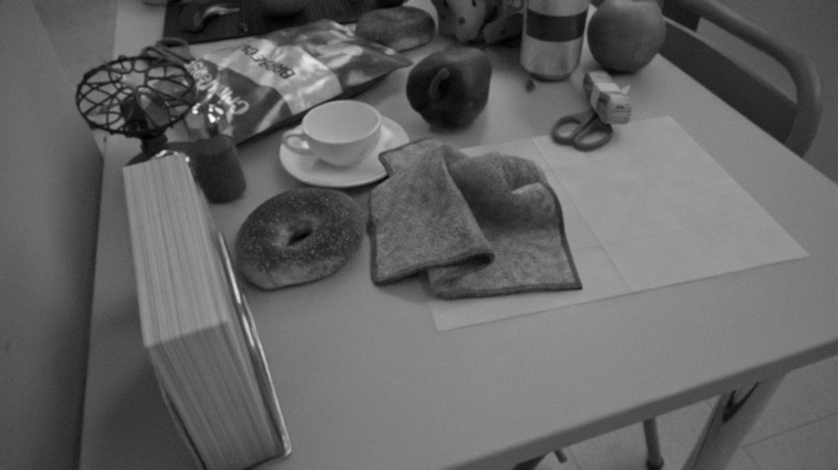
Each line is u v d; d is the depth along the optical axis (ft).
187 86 1.722
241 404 1.052
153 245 1.045
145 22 2.735
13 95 1.484
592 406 1.271
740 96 2.320
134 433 1.254
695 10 2.406
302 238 1.670
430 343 1.400
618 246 1.611
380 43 2.403
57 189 1.631
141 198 1.139
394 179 1.690
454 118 1.940
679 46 2.580
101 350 1.411
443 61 1.879
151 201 1.132
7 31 1.548
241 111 1.950
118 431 1.258
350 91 2.127
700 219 1.680
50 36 8.372
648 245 1.611
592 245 1.617
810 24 5.186
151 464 1.204
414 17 2.471
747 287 1.498
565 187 1.797
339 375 1.343
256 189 1.833
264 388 1.100
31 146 1.520
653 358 1.354
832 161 5.291
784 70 5.541
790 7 5.331
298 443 1.228
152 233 1.067
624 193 1.770
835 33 4.990
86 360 1.538
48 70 1.803
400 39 2.400
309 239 1.541
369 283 1.541
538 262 1.550
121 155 1.982
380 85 2.268
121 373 1.363
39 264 1.392
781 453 3.740
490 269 1.543
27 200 1.413
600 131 2.005
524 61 2.246
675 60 2.623
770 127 2.198
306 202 1.628
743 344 1.375
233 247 1.651
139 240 1.055
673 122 2.032
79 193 1.811
